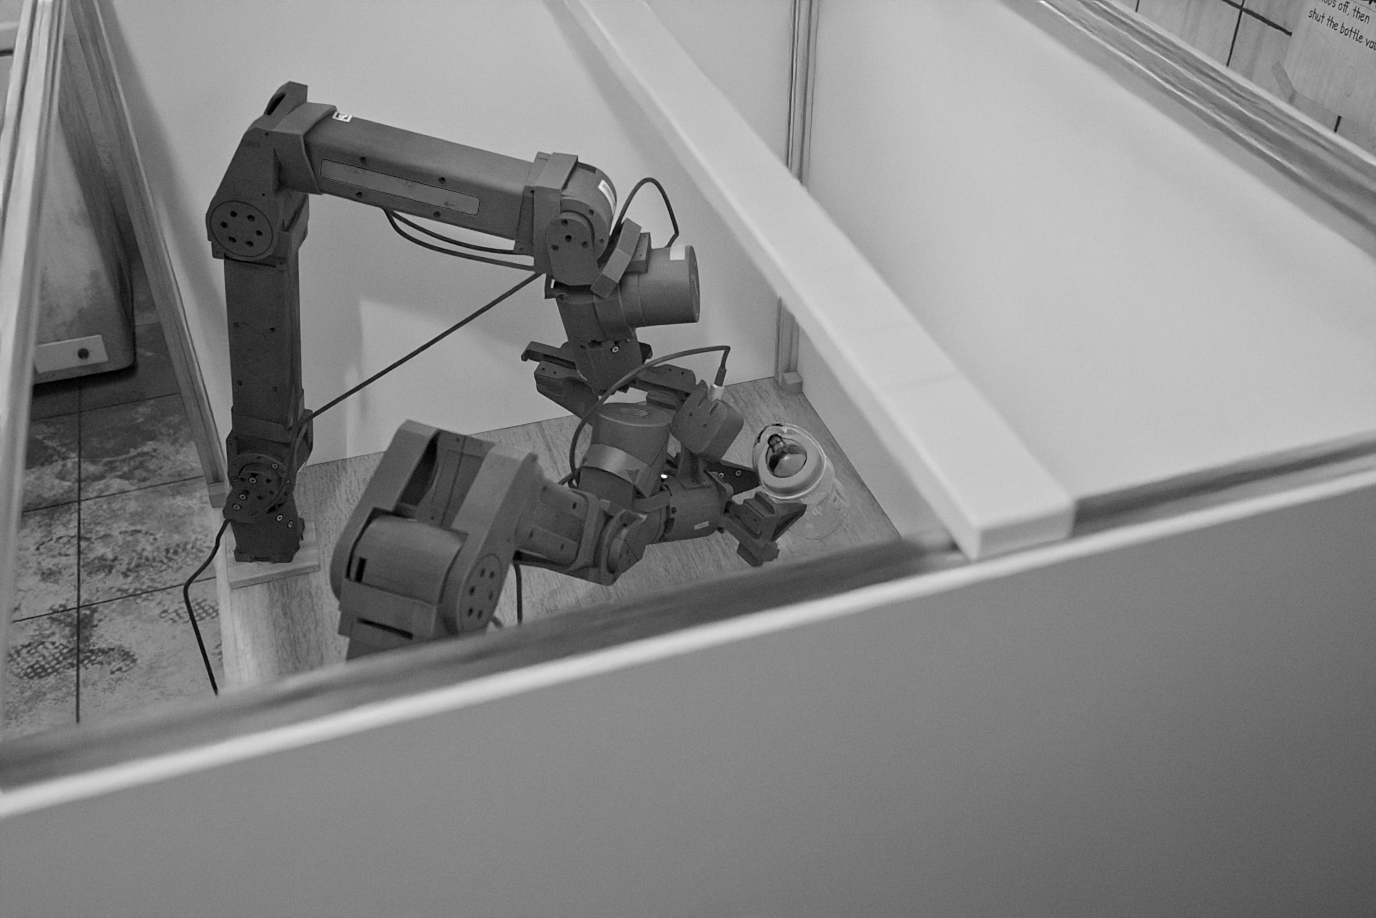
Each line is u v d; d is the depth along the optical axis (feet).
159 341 10.693
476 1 3.865
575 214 3.352
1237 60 5.531
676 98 2.237
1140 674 1.613
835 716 1.473
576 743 1.364
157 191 3.901
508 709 1.302
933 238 3.701
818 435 4.759
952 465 1.469
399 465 2.638
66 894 1.262
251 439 3.893
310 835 1.320
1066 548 1.442
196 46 3.698
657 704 1.367
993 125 3.275
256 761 1.237
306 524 4.329
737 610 1.369
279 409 3.819
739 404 4.906
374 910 1.421
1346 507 1.542
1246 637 1.638
